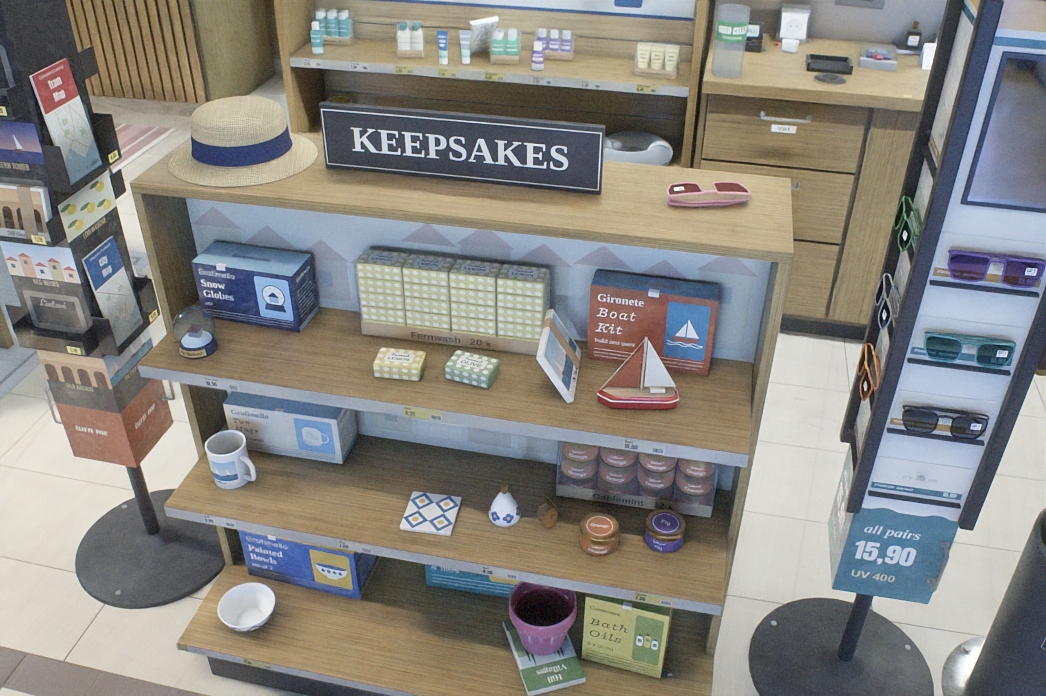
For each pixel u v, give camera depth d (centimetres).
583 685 191.4
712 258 160.1
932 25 306.8
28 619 223.3
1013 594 187.6
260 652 197.6
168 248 174.3
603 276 163.6
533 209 154.0
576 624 204.4
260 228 177.8
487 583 209.1
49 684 208.2
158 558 235.7
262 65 538.5
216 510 182.6
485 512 182.7
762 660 213.0
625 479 181.7
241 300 176.7
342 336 176.3
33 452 274.1
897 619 224.9
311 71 355.6
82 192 183.1
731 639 220.2
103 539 242.2
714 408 158.7
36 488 261.4
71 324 193.3
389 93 364.6
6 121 168.0
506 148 157.7
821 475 267.5
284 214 174.7
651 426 154.7
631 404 157.6
